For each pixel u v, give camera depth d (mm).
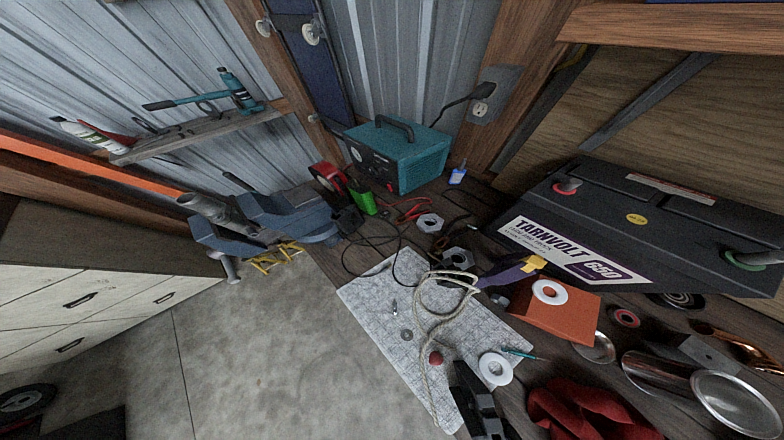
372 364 964
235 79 749
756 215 209
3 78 579
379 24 445
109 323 960
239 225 303
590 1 213
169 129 825
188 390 957
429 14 368
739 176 221
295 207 354
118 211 905
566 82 295
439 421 257
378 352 993
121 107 748
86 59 629
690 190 236
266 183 1401
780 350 275
